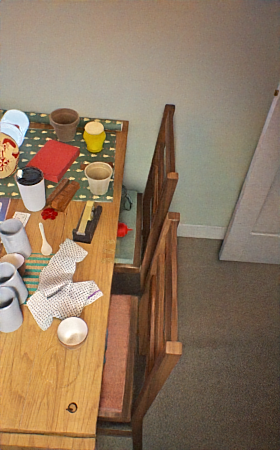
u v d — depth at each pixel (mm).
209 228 2178
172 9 1358
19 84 1596
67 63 1521
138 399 1103
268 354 1806
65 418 891
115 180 1423
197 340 1830
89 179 1309
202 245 2208
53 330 1029
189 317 1906
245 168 1867
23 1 1361
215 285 2037
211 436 1565
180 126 1710
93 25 1410
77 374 957
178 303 1954
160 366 882
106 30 1421
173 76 1540
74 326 1011
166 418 1599
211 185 1958
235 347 1819
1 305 1028
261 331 1880
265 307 1968
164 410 1619
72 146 1489
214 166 1867
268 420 1617
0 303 1019
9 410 895
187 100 1615
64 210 1310
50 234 1240
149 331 1158
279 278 2090
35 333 1021
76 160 1483
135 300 1447
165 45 1452
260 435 1578
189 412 1620
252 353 1804
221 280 2060
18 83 1593
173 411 1618
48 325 1033
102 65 1520
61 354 988
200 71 1520
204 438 1559
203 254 2166
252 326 1894
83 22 1404
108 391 1199
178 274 2069
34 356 981
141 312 1479
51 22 1409
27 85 1598
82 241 1216
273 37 1412
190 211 2104
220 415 1619
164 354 841
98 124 1455
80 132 1600
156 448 1525
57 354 987
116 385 1213
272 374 1745
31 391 925
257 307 1965
